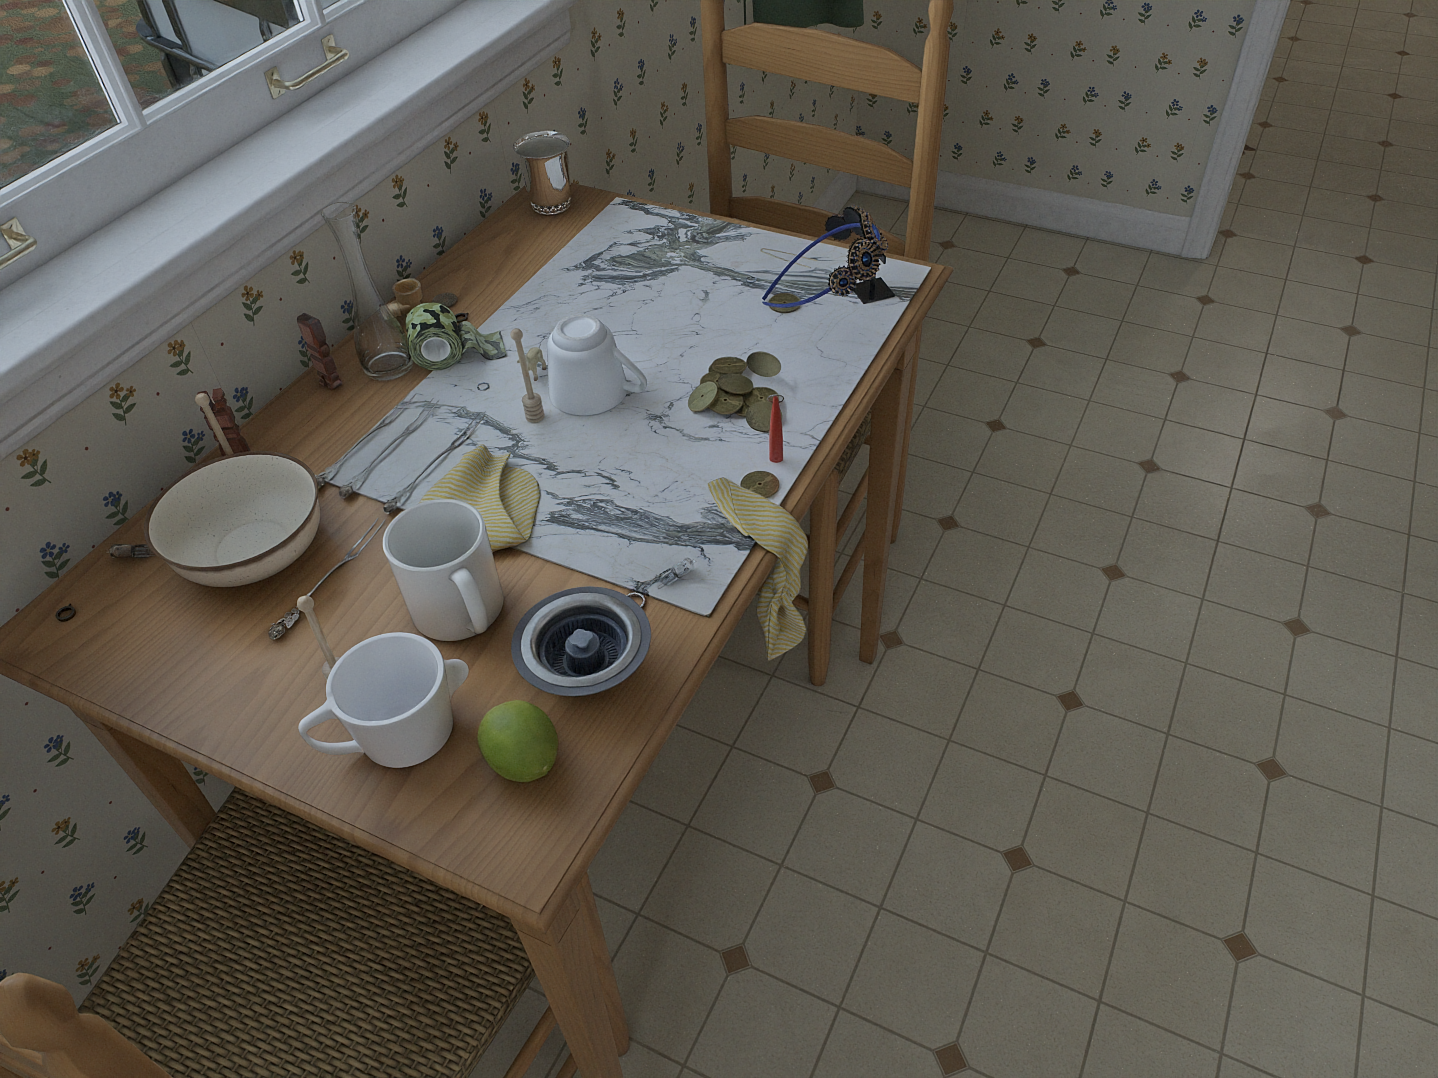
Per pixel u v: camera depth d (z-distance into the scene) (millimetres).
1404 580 1941
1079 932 1527
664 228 1417
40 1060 719
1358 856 1591
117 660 964
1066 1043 1428
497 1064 1434
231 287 1172
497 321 1289
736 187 2273
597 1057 1099
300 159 1186
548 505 1074
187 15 2787
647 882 1600
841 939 1532
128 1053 604
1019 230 2764
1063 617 1910
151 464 1159
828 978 1495
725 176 1690
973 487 2138
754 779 1711
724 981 1497
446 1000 1042
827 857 1617
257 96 1224
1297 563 1976
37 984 539
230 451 1088
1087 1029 1439
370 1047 1015
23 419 1002
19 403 994
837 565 2011
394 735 833
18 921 1181
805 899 1574
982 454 2202
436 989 1049
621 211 1450
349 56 1326
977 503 2108
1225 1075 1396
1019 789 1683
